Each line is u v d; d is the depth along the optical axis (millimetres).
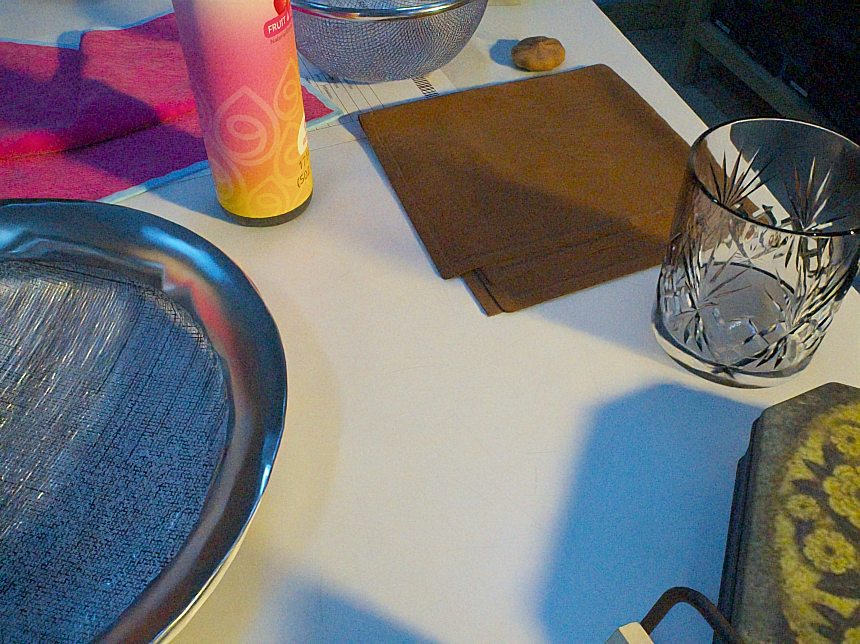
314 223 458
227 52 378
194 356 364
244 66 383
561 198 464
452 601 309
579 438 359
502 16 621
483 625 302
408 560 320
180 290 367
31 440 349
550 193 468
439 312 411
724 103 2059
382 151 498
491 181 476
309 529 329
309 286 424
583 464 350
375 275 429
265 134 412
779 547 282
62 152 500
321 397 375
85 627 287
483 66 572
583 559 320
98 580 303
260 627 302
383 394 376
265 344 329
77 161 493
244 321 343
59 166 490
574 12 625
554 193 468
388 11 477
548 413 368
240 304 348
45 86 549
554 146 499
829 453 306
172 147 503
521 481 344
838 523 286
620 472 347
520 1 638
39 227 386
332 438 359
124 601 293
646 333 401
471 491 341
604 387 378
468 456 353
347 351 393
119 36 590
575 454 353
